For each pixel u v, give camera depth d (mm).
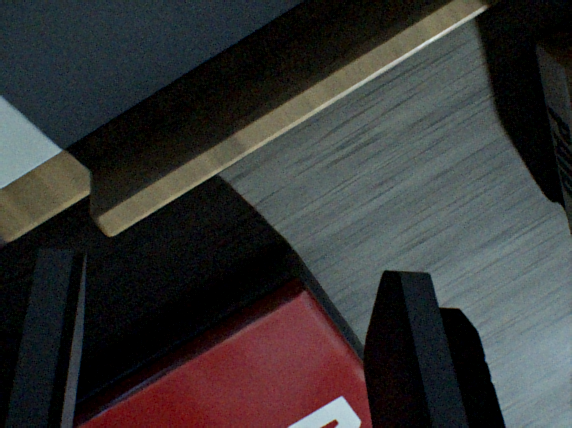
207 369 237
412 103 241
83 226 239
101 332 253
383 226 254
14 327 149
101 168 213
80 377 250
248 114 198
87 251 242
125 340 252
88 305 249
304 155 242
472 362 157
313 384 245
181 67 213
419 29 196
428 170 250
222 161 200
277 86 201
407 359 150
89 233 240
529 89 246
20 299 153
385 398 161
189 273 250
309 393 246
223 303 243
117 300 249
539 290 272
